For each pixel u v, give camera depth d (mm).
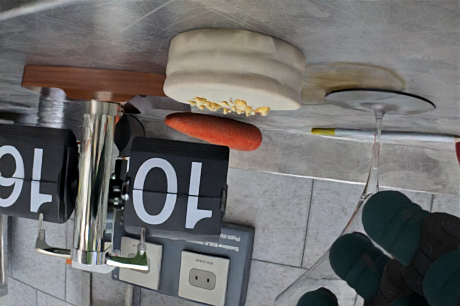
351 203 557
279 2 106
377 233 77
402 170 513
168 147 254
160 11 124
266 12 116
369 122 339
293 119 401
